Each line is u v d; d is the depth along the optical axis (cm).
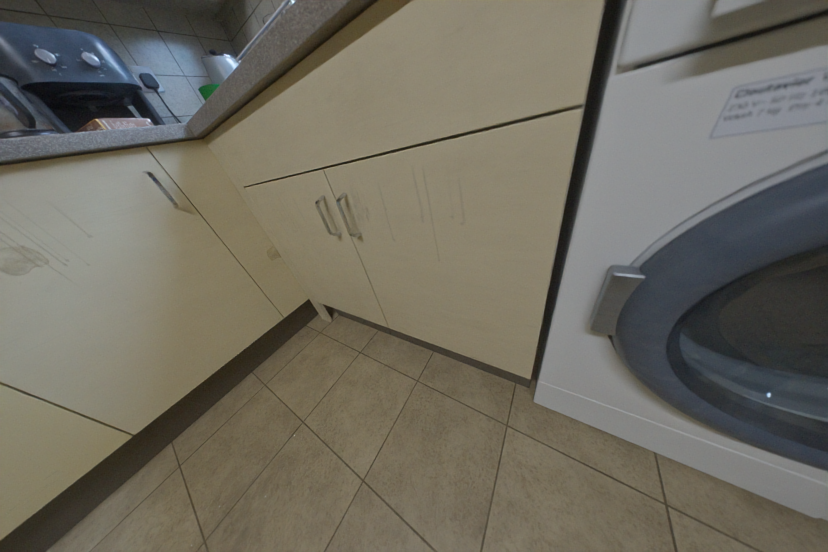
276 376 90.5
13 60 55.0
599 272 31.4
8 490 49.9
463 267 42.8
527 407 60.6
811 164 18.4
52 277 50.7
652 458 47.3
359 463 58.8
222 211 74.8
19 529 54.9
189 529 55.4
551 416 57.6
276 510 54.6
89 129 58.3
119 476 67.7
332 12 26.9
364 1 25.9
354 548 46.4
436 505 48.9
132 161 57.7
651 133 21.4
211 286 75.3
